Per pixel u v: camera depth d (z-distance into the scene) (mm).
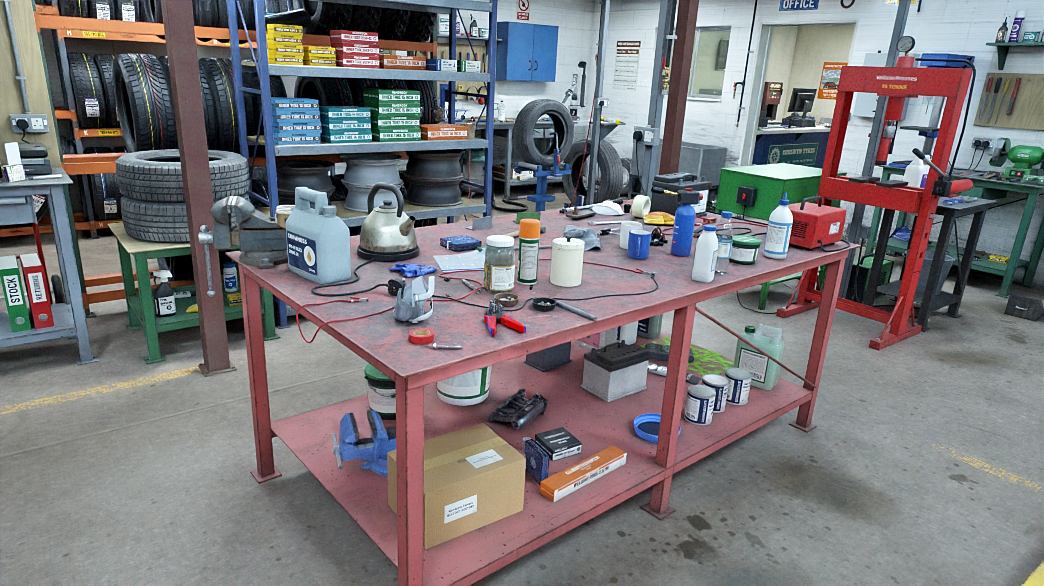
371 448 2277
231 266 3928
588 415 2737
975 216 4529
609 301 2012
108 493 2446
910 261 4060
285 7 5935
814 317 4590
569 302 1987
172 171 3290
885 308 4842
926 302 4397
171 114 3866
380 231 2282
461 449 2104
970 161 5781
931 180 3899
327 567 2138
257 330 2382
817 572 2221
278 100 3652
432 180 4672
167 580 2060
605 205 3208
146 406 3046
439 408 2736
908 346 4163
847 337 4261
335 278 2053
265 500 2444
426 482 1932
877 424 3198
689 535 2365
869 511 2549
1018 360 4033
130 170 3303
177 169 3295
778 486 2674
